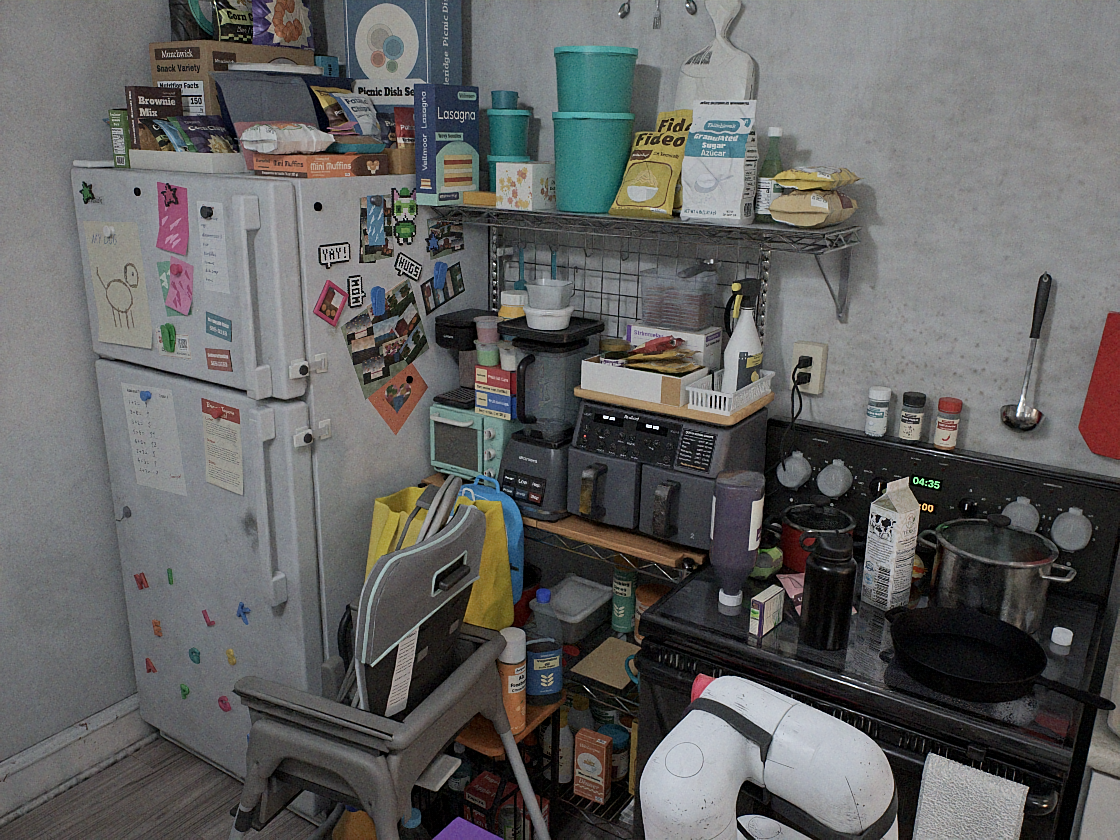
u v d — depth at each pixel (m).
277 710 1.796
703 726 0.806
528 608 2.598
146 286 2.310
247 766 1.827
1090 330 1.907
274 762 1.798
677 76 2.264
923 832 1.564
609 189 2.162
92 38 2.418
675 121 2.167
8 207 2.322
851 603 1.740
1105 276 1.871
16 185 2.328
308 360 2.166
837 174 1.901
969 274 2.008
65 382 2.522
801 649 1.757
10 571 2.489
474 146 2.376
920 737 1.605
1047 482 1.947
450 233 2.488
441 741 1.851
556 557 2.830
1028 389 1.997
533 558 2.881
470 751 2.907
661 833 0.778
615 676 2.371
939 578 1.877
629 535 2.223
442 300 2.509
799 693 1.715
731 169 1.928
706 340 2.167
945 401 2.028
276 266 2.038
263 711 1.814
